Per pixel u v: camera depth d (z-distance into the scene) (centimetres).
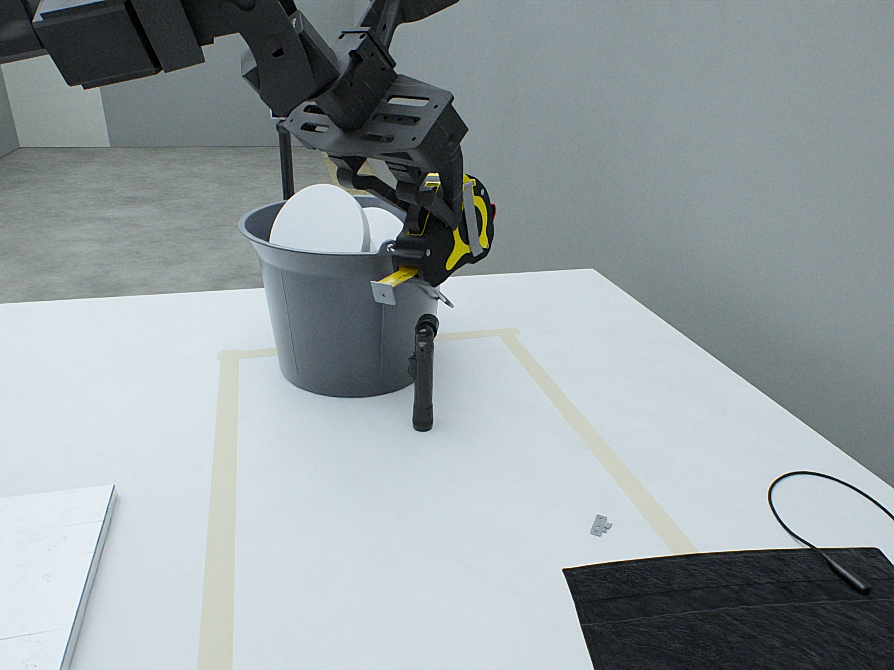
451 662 55.6
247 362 102.7
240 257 367.8
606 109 168.0
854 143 96.4
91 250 369.5
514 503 74.5
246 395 93.7
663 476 80.0
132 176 541.3
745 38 116.9
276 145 692.8
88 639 56.3
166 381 96.5
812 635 58.9
